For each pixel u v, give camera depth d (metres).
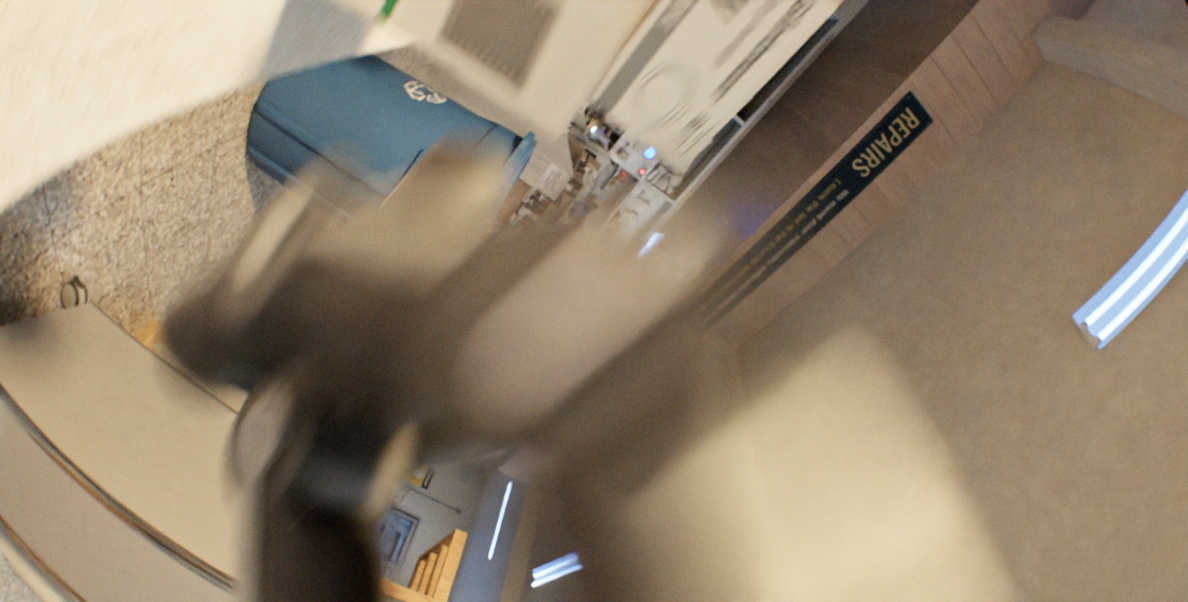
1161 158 0.929
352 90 1.176
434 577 1.358
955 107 2.065
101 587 0.433
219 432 0.751
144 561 0.454
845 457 2.003
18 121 0.062
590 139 3.827
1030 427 1.243
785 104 3.404
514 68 0.187
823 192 2.527
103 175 0.656
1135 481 0.758
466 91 2.995
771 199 2.807
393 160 1.216
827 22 3.087
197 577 0.480
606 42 0.180
